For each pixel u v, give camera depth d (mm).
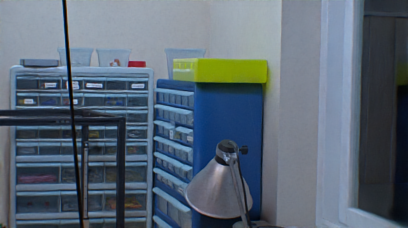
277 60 1665
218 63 1660
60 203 1993
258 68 1683
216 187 1542
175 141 1867
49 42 2122
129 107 2016
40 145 1961
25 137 2012
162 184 1967
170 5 2197
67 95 1966
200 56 2227
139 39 2181
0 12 2086
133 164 2018
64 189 1991
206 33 2227
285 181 1667
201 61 1651
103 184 2012
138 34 2180
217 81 1663
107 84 2016
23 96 2108
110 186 2017
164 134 1970
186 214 1798
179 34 2208
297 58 1657
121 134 1618
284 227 1659
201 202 1550
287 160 1665
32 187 1972
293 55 1654
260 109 1739
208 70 1656
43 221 1980
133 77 2172
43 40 2118
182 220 1791
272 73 1697
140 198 2147
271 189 1700
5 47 2095
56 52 2128
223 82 1668
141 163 2026
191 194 1572
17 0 2095
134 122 2037
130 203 2073
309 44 1661
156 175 2032
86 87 2017
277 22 1666
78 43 2141
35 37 2112
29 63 1936
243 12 1907
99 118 1597
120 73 2005
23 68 1949
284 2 1642
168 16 2197
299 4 1650
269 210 1713
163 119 1956
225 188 1542
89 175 2009
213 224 1722
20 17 2099
